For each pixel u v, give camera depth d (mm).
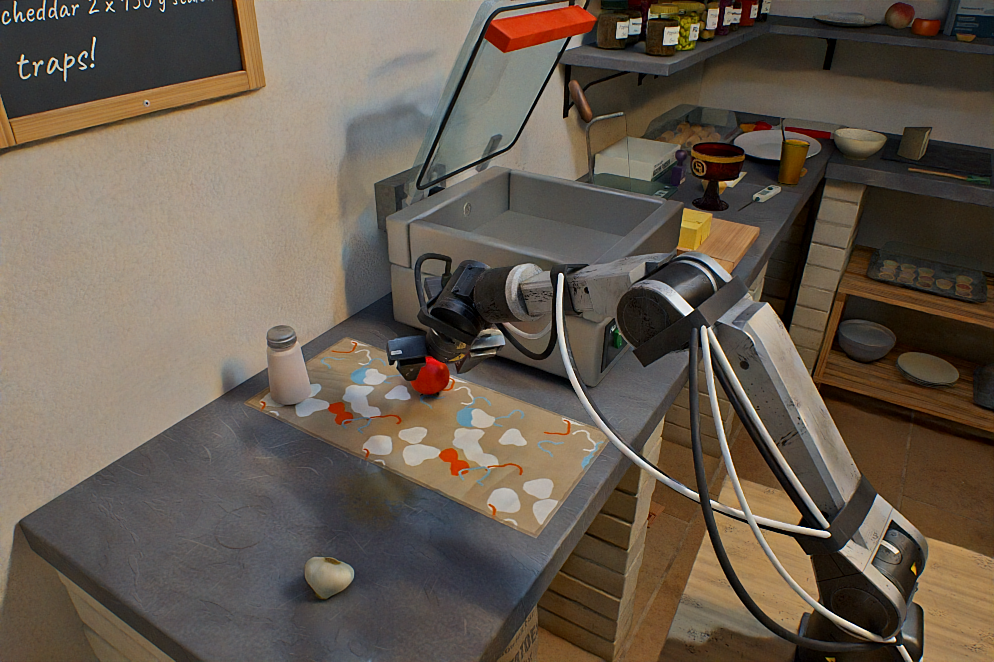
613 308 612
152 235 845
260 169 960
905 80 2265
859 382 2395
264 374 1052
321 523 793
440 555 755
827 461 546
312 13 960
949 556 749
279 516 801
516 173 1264
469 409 981
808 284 2286
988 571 730
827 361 2533
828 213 2155
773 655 646
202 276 926
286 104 967
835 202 2130
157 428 929
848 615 553
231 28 846
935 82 2222
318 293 1131
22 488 787
